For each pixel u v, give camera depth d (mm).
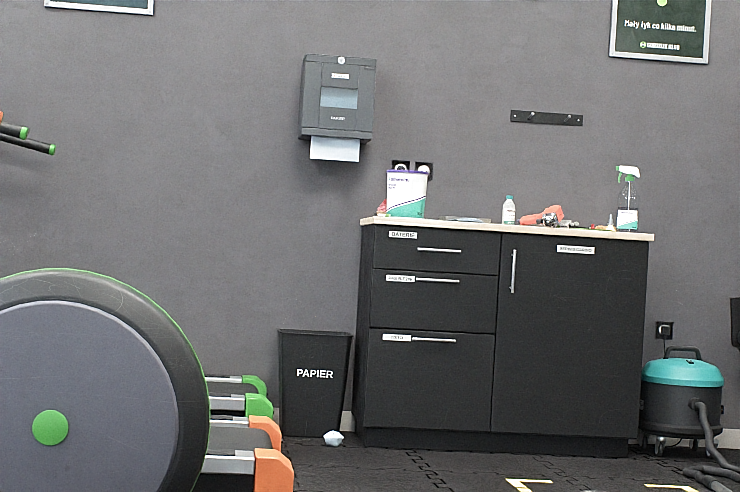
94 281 2633
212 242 5483
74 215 5418
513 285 5095
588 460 5114
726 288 5740
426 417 5099
